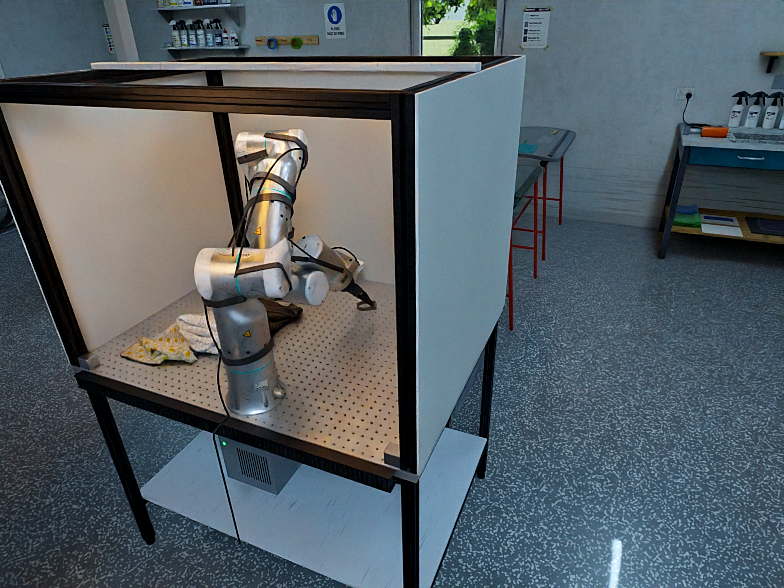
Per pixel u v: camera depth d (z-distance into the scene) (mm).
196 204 1904
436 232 959
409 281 921
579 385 2679
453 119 940
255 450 1759
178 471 1938
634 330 3126
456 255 1113
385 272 1946
